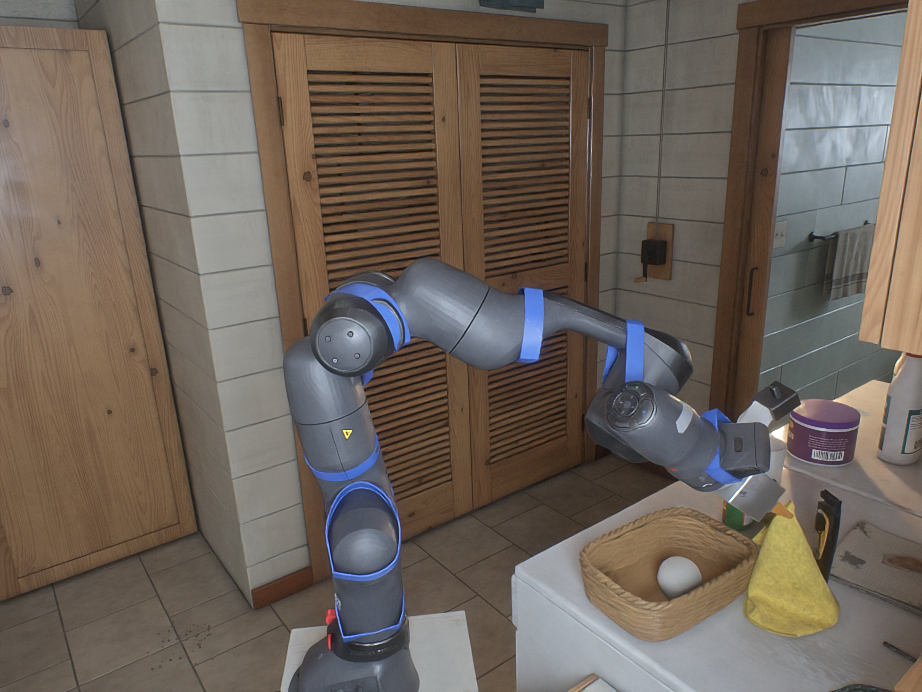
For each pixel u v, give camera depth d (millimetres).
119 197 2576
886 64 3283
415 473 2906
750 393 2980
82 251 2549
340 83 3624
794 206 3063
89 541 2803
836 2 2319
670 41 2882
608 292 3392
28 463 2601
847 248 3281
